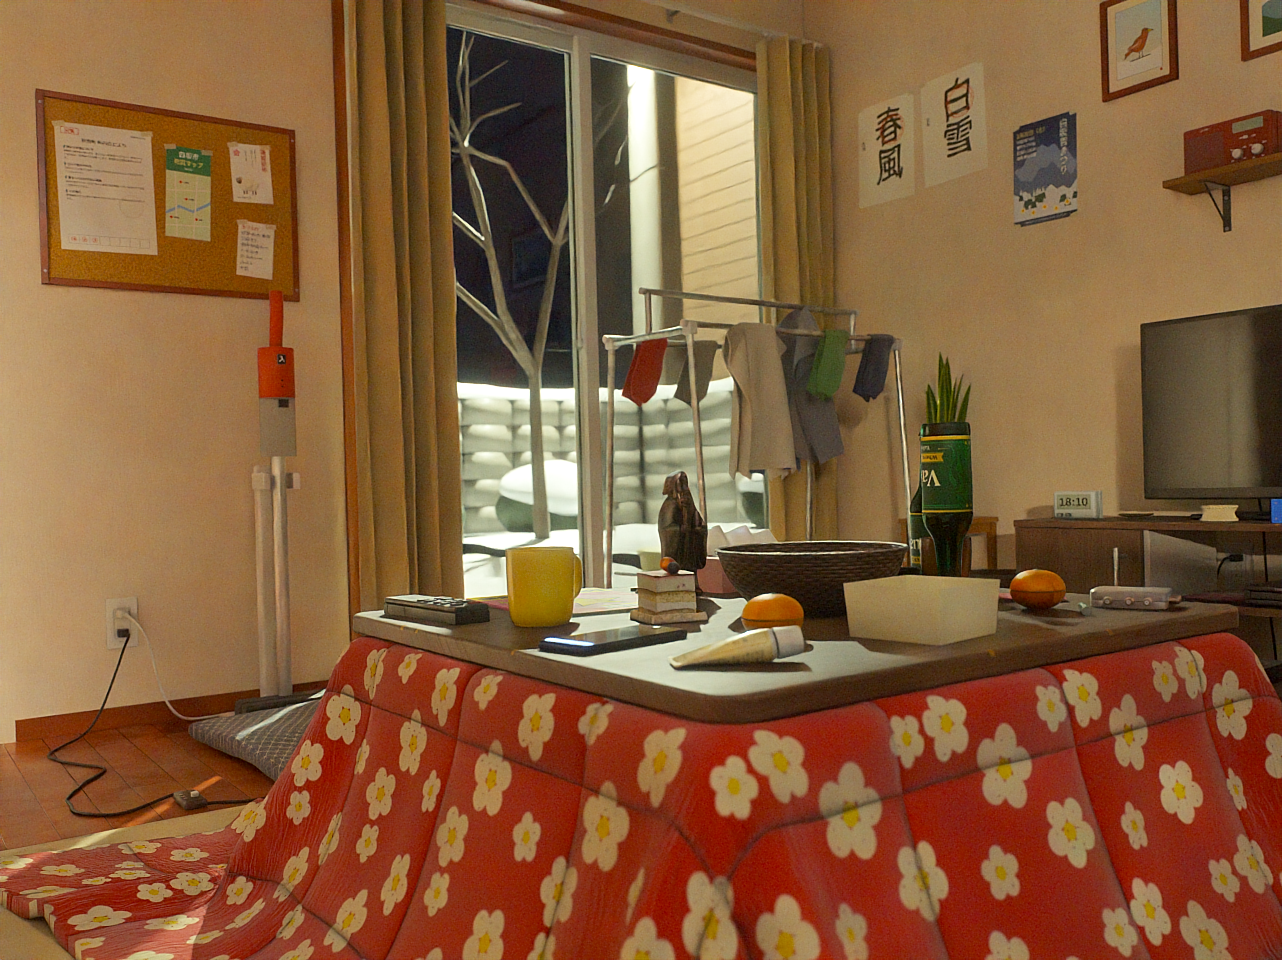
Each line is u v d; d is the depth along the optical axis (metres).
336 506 2.977
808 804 0.851
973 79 3.406
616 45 3.609
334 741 1.397
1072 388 3.157
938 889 0.910
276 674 2.741
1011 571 3.113
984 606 1.127
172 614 2.734
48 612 2.576
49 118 2.582
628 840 0.894
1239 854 1.136
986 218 3.380
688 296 3.037
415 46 2.989
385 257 2.924
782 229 3.776
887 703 0.944
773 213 3.796
